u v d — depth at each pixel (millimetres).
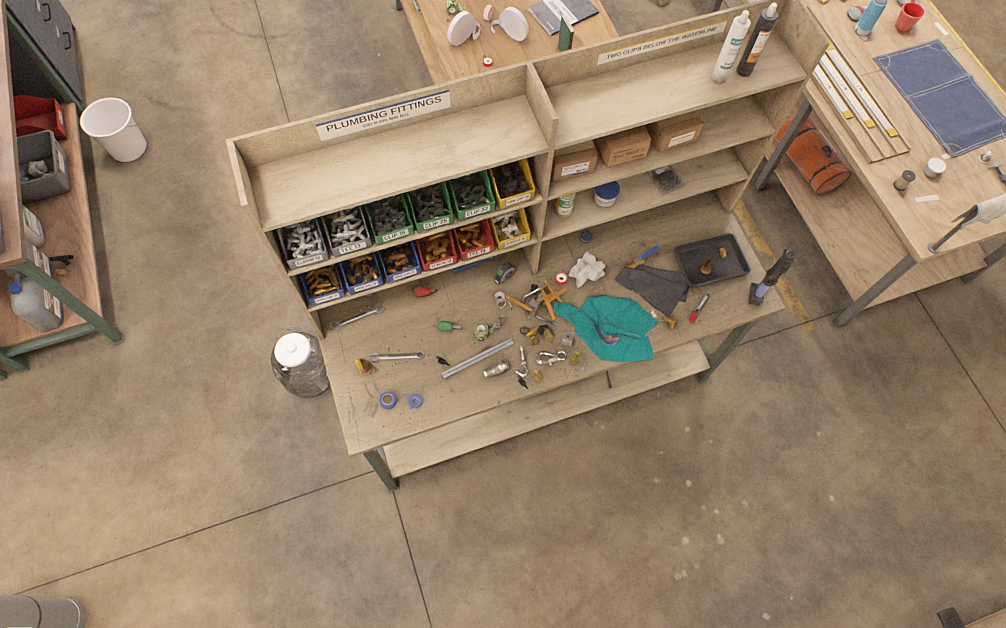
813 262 3804
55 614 2809
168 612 3030
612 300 2665
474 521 3212
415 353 2569
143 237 3787
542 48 3330
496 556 3151
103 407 3397
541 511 3236
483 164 1975
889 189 3037
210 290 3665
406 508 3229
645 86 2103
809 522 3240
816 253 3827
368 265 2396
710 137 2355
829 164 3628
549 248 2768
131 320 3587
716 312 2668
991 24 4557
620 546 3180
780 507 3265
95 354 3507
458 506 3238
